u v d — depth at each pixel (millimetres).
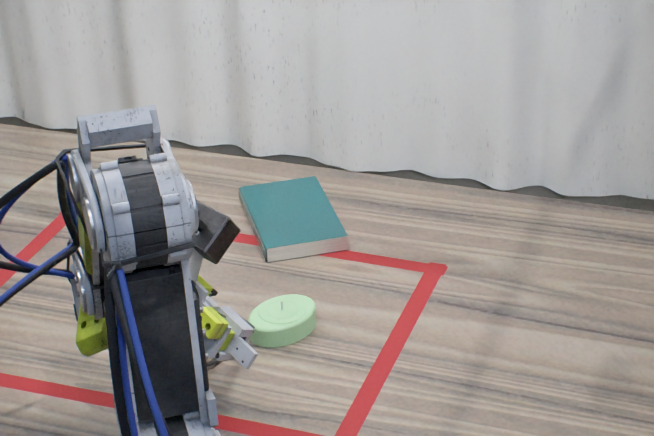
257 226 1801
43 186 1967
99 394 1524
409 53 1890
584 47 1787
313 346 1592
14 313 1676
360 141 1956
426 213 1863
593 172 1874
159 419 990
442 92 1888
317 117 1974
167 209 1030
